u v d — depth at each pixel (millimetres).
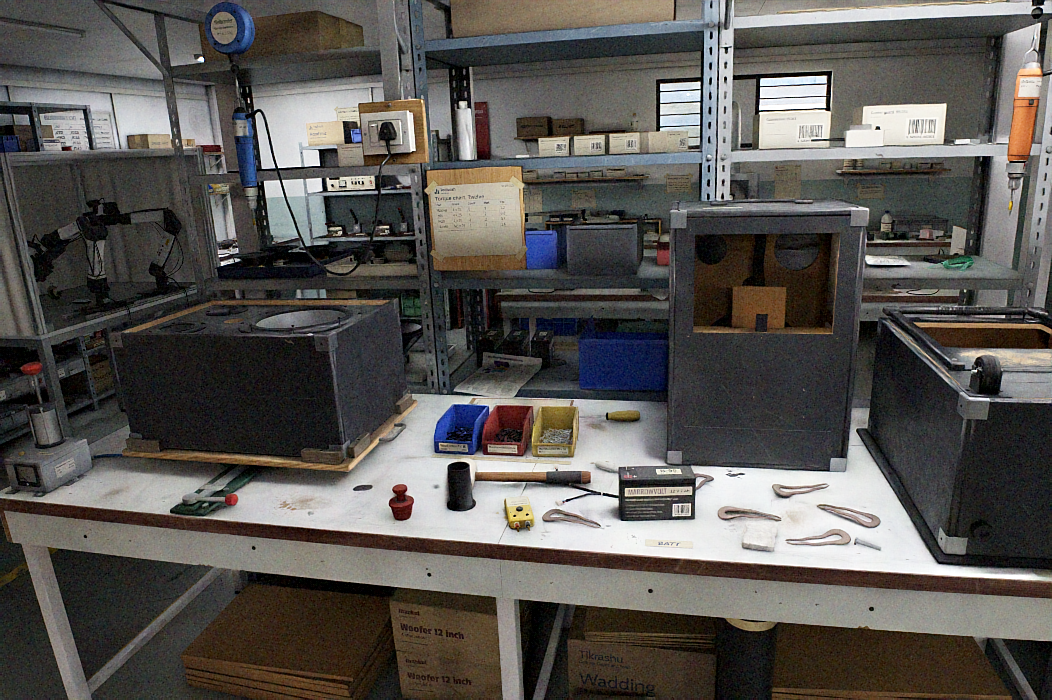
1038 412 1146
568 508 1511
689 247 1540
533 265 2276
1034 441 1160
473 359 2564
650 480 1419
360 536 1447
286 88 6516
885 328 1662
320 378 1598
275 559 1530
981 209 2171
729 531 1389
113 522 1591
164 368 1686
